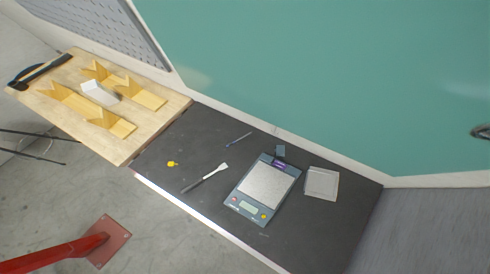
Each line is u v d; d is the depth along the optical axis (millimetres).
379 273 398
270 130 636
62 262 1297
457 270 286
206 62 186
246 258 1240
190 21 141
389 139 149
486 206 307
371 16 79
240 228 525
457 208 346
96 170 1596
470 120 99
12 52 1306
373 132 152
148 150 655
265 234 514
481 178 316
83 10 473
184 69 230
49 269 1282
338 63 108
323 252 487
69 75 856
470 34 68
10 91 833
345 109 143
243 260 1236
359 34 88
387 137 148
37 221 1433
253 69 156
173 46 190
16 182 1592
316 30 97
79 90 809
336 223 516
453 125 107
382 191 572
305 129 211
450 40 73
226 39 139
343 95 130
